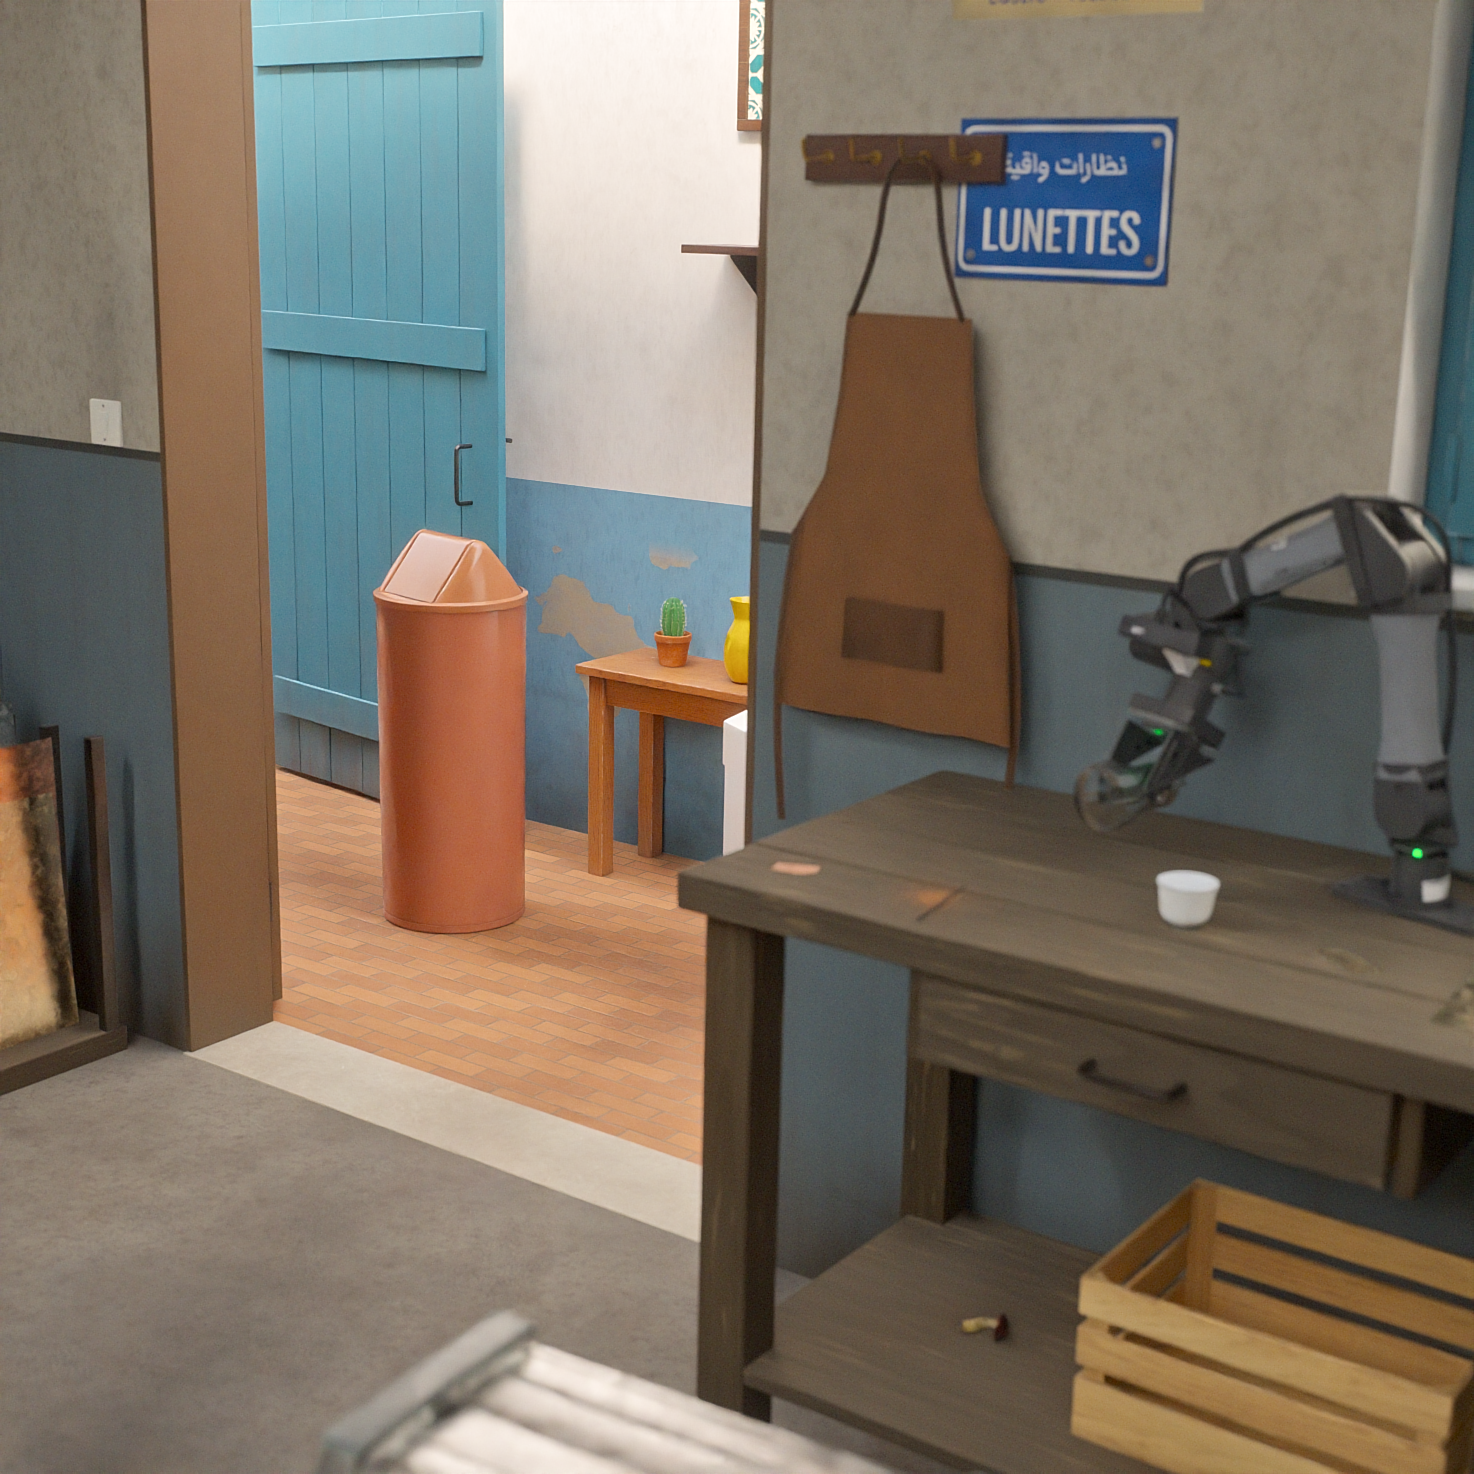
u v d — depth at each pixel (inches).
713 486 198.70
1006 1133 117.05
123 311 147.34
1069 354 106.13
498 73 193.94
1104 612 107.64
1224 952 87.16
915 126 108.79
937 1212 115.69
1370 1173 79.45
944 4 106.56
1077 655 108.99
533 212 205.18
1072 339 105.88
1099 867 98.13
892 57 108.82
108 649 155.26
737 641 190.55
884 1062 121.03
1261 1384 99.95
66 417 153.14
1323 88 96.34
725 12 188.24
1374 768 92.62
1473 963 86.50
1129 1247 97.62
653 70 193.90
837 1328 104.81
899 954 89.65
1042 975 85.72
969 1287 109.12
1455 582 96.73
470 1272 127.11
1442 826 92.79
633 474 203.99
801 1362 101.64
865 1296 107.97
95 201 146.91
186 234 145.86
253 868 160.43
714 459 198.05
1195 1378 91.86
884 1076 121.21
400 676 180.94
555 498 210.21
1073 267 104.98
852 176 110.68
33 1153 141.44
